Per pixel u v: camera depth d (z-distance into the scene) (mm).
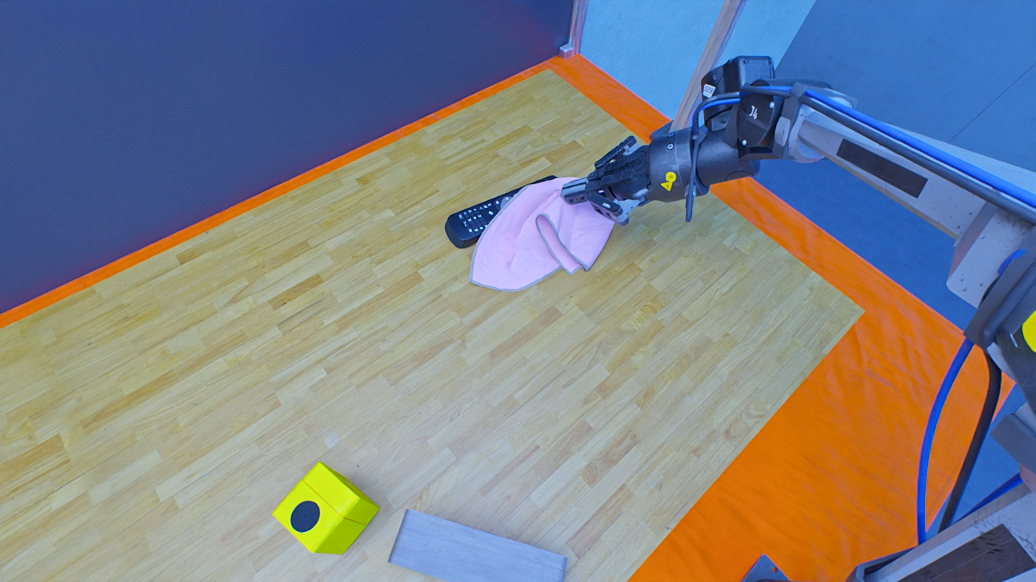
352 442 506
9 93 425
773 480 516
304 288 598
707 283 645
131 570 434
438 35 686
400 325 581
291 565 445
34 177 482
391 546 458
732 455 526
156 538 448
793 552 481
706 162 474
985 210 226
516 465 505
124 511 458
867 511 506
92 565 434
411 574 448
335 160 716
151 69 484
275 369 541
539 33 821
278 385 532
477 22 716
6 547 437
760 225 708
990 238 213
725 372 578
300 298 590
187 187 596
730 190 741
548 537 472
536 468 505
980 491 1232
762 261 671
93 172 514
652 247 671
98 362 531
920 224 1715
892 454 541
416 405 531
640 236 679
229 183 630
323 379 539
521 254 624
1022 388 201
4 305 549
